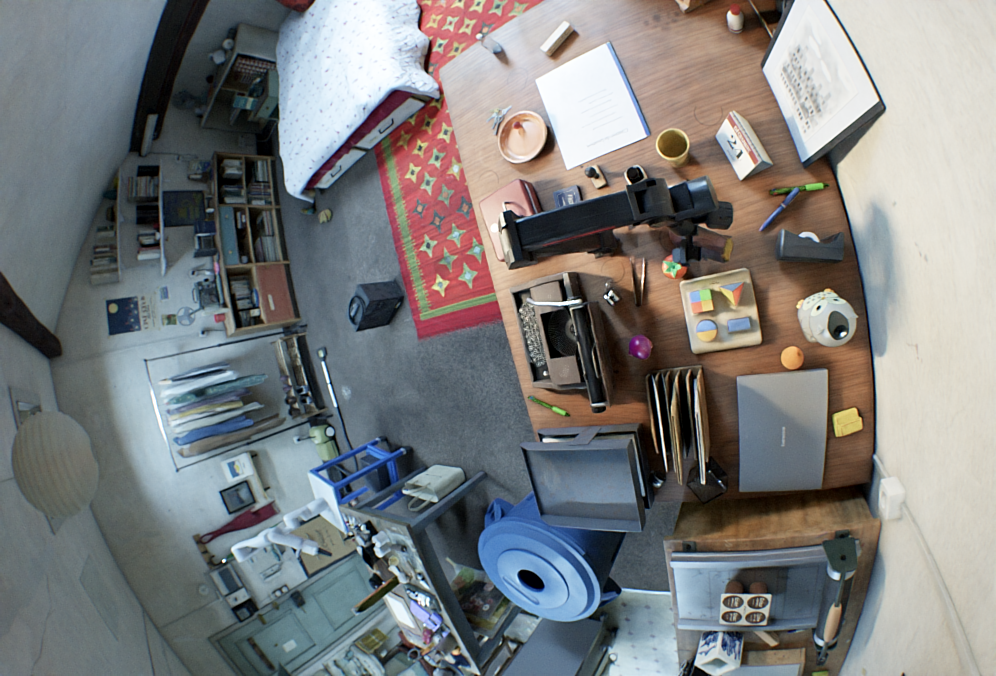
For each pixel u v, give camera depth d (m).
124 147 1.841
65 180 0.990
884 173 0.398
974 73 0.119
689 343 0.861
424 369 2.434
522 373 1.131
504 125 0.977
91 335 1.738
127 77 1.179
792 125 0.615
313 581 2.940
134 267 2.132
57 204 0.992
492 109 1.016
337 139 2.004
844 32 0.310
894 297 0.480
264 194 3.101
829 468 0.708
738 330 0.776
